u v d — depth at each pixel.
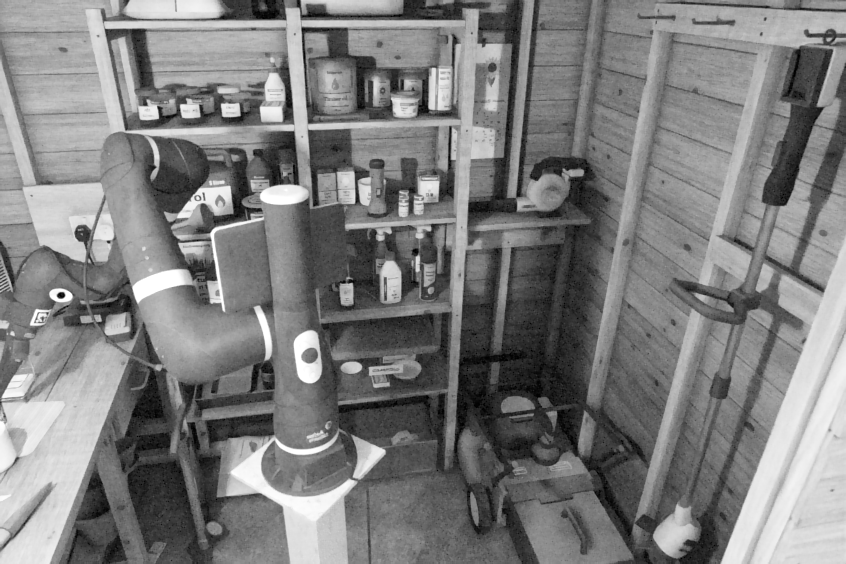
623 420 2.153
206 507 2.323
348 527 2.247
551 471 2.179
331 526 1.354
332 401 1.204
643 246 1.936
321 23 1.624
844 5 1.168
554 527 1.962
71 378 1.627
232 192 1.911
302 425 1.170
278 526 2.247
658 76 1.737
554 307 2.579
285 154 1.963
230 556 2.125
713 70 1.545
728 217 1.486
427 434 2.620
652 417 1.966
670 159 1.756
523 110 2.138
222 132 1.703
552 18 2.052
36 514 1.209
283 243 1.014
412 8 1.948
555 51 2.107
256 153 1.949
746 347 1.514
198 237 1.831
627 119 1.962
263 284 1.073
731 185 1.457
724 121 1.522
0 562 1.108
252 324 1.107
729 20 1.388
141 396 2.416
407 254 2.361
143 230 1.079
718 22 1.366
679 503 1.594
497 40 2.049
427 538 2.206
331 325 2.348
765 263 1.348
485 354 2.669
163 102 1.789
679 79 1.683
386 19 1.679
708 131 1.585
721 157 1.545
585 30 2.095
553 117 2.219
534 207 2.165
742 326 1.308
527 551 1.947
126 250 1.081
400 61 2.018
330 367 1.203
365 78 1.911
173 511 2.303
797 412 0.583
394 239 2.320
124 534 1.718
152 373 2.378
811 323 1.234
